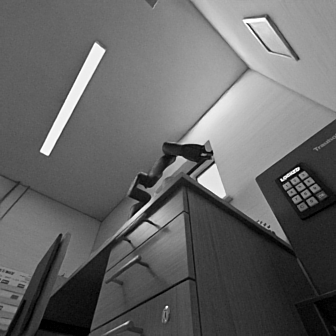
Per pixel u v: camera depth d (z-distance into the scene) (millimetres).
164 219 574
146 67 2331
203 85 2454
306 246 505
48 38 2158
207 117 2524
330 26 567
